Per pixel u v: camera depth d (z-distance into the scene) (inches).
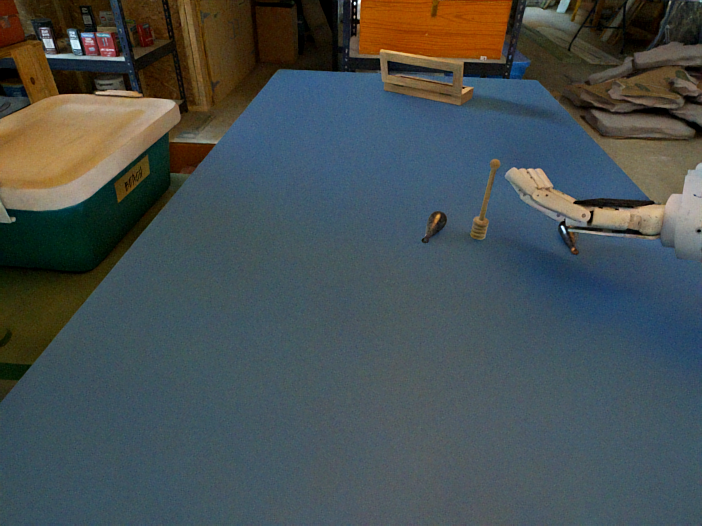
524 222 25.57
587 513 12.78
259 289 20.38
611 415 15.41
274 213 25.80
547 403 15.75
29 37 109.10
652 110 135.83
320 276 21.23
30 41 62.84
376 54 99.67
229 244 23.20
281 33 166.35
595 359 17.43
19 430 14.50
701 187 15.70
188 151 62.03
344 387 16.12
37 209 25.20
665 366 17.22
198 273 21.22
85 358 16.95
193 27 114.30
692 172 15.85
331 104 41.97
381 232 24.42
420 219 25.60
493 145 34.71
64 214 26.88
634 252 23.38
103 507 12.64
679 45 137.66
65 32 117.45
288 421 14.97
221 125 118.15
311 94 44.36
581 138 36.29
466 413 15.36
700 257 16.30
